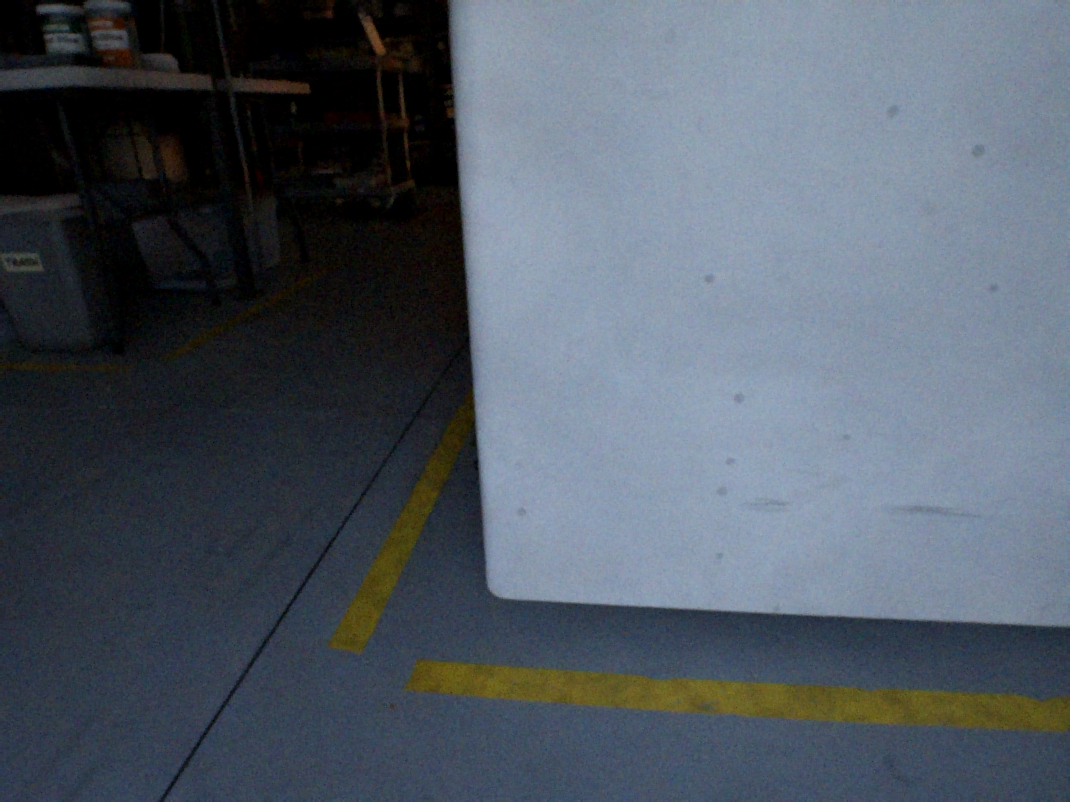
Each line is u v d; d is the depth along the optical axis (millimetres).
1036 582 736
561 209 634
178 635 844
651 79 580
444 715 722
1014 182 579
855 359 659
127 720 723
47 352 1921
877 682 746
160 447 1336
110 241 2902
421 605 887
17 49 1749
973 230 599
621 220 631
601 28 569
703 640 815
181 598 910
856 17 544
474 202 642
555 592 817
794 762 658
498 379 712
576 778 649
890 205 599
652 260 643
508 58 587
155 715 729
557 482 754
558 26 572
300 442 1342
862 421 684
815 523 738
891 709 711
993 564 733
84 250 1851
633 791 635
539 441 736
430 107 5837
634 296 659
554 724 708
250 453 1303
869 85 563
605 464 738
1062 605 744
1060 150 565
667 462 728
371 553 995
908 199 595
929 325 637
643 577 793
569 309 672
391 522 1070
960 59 547
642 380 694
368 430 1385
